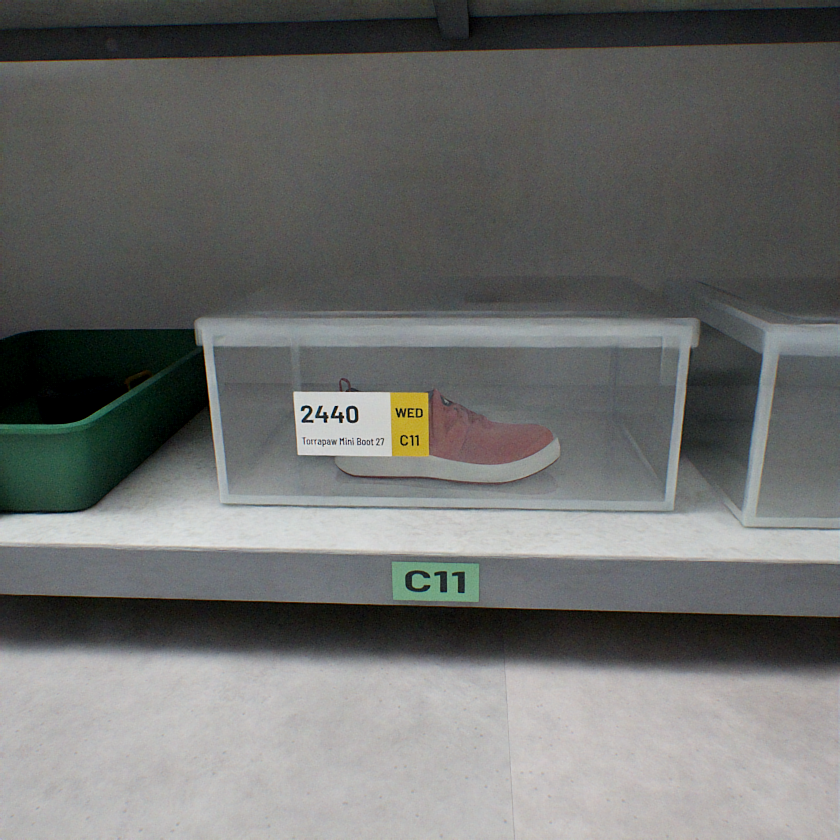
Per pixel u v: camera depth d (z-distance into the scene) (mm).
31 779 430
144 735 464
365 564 493
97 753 450
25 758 446
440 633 567
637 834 389
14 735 465
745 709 481
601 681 510
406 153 843
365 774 431
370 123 836
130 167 869
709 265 860
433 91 821
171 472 632
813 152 814
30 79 846
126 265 907
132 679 518
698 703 487
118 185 877
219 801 413
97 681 516
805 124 806
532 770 433
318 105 834
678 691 499
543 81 810
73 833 394
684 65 796
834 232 839
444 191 854
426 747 452
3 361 817
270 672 523
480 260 876
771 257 852
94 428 549
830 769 431
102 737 463
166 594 512
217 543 504
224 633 570
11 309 935
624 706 485
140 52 812
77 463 538
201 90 837
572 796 414
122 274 911
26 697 500
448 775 430
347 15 765
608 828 393
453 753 447
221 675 521
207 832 393
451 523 530
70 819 403
